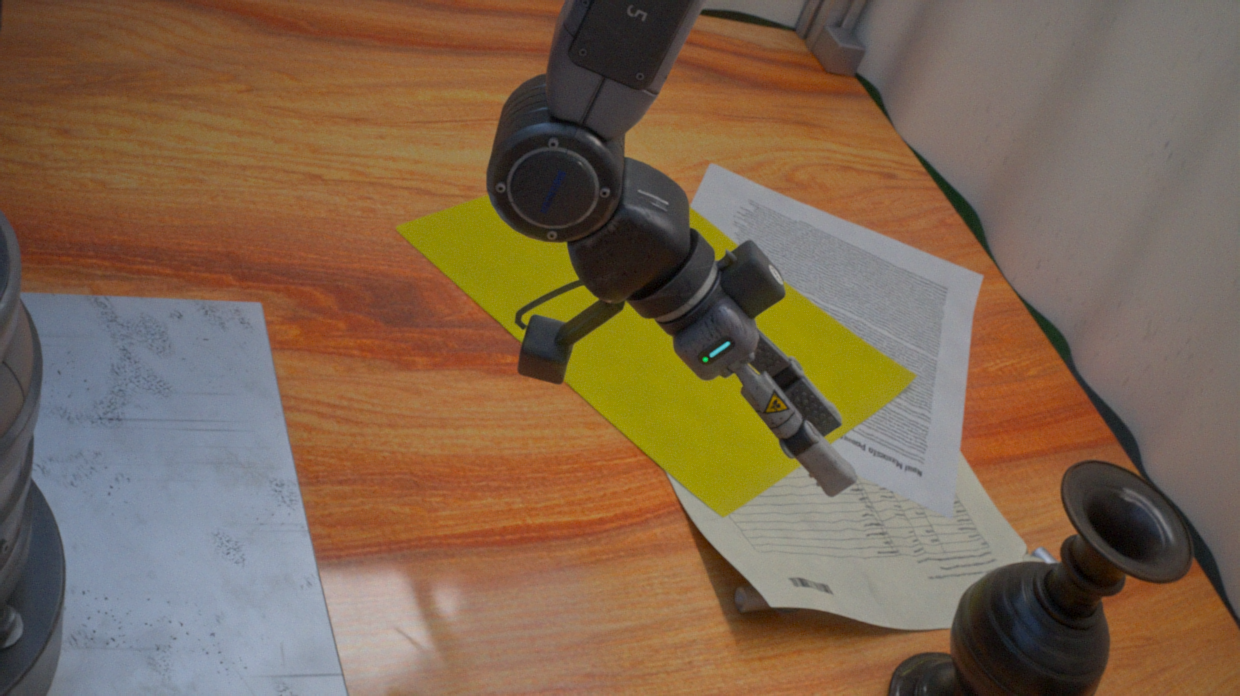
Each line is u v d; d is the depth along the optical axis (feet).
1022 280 4.089
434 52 3.989
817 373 3.438
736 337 2.127
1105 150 3.793
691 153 4.039
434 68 3.921
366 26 3.977
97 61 3.420
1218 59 3.456
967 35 4.329
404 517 2.660
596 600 2.669
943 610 2.964
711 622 2.724
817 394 2.379
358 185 3.390
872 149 4.465
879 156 4.445
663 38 1.857
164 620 2.227
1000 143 4.288
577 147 1.944
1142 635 3.127
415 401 2.904
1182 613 3.240
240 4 3.850
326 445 2.727
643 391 3.168
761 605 2.748
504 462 2.861
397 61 3.885
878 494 3.182
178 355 2.683
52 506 2.309
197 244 3.032
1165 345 3.646
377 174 3.450
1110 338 3.784
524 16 4.340
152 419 2.539
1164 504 2.433
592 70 1.892
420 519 2.670
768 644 2.729
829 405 2.395
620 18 1.843
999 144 4.293
